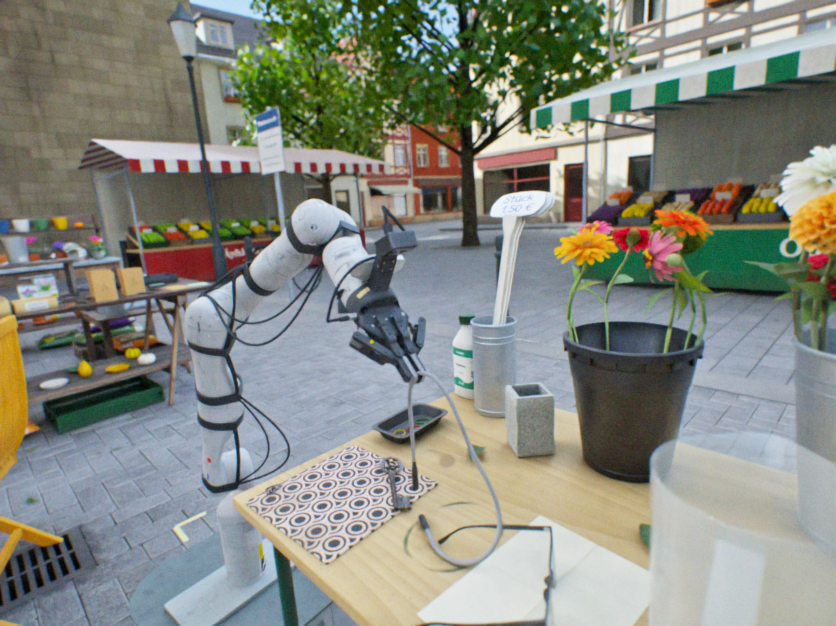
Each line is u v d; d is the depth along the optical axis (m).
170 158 7.621
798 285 0.533
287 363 3.879
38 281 3.023
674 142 7.525
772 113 6.607
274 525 0.687
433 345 4.101
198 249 8.888
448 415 1.011
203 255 8.965
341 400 3.050
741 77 4.094
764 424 2.375
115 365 3.128
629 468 0.723
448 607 0.528
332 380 3.413
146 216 10.480
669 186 7.698
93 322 3.794
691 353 0.657
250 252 7.155
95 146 8.777
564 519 0.660
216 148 9.481
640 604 0.515
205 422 0.995
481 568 0.581
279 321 5.463
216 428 0.998
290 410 2.937
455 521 0.671
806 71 3.797
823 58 3.714
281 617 1.063
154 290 3.110
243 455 1.117
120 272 2.962
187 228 9.189
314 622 1.066
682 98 4.433
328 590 0.576
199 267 8.938
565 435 0.892
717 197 5.488
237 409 1.011
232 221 9.926
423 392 3.082
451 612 0.521
